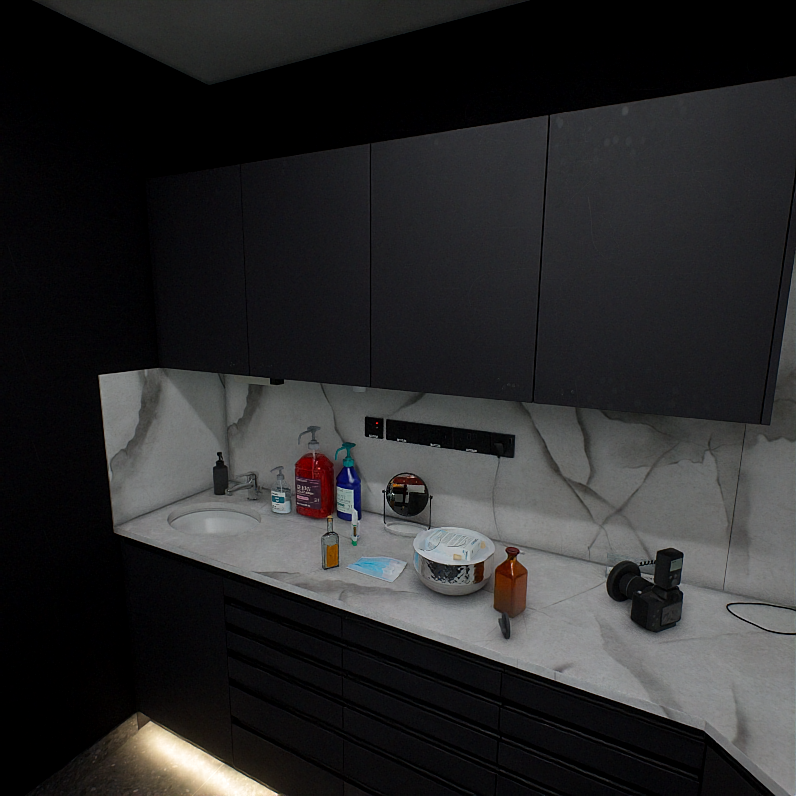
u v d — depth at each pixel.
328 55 1.939
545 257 1.347
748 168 1.120
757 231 1.130
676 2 1.420
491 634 1.374
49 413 1.770
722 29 1.382
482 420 1.872
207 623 1.870
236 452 2.493
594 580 1.649
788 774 0.969
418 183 1.478
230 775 2.006
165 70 2.039
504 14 1.630
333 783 1.693
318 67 1.967
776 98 1.079
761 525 1.514
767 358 1.157
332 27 1.754
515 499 1.860
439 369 1.540
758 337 1.159
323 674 1.635
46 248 1.713
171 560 1.911
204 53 1.944
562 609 1.490
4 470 1.663
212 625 1.859
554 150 1.296
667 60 1.450
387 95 1.855
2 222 1.594
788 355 1.420
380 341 1.619
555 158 1.298
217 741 1.955
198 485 2.372
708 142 1.145
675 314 1.228
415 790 1.532
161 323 2.084
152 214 2.009
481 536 1.655
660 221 1.213
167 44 1.879
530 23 1.599
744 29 1.361
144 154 1.993
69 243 1.776
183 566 1.883
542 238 1.352
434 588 1.524
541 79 1.609
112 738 2.093
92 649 1.991
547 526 1.820
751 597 1.554
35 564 1.775
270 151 2.132
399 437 2.038
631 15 1.473
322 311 1.705
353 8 1.640
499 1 1.596
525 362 1.415
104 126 1.846
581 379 1.353
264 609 1.716
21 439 1.699
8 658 1.726
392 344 1.601
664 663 1.268
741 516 1.534
